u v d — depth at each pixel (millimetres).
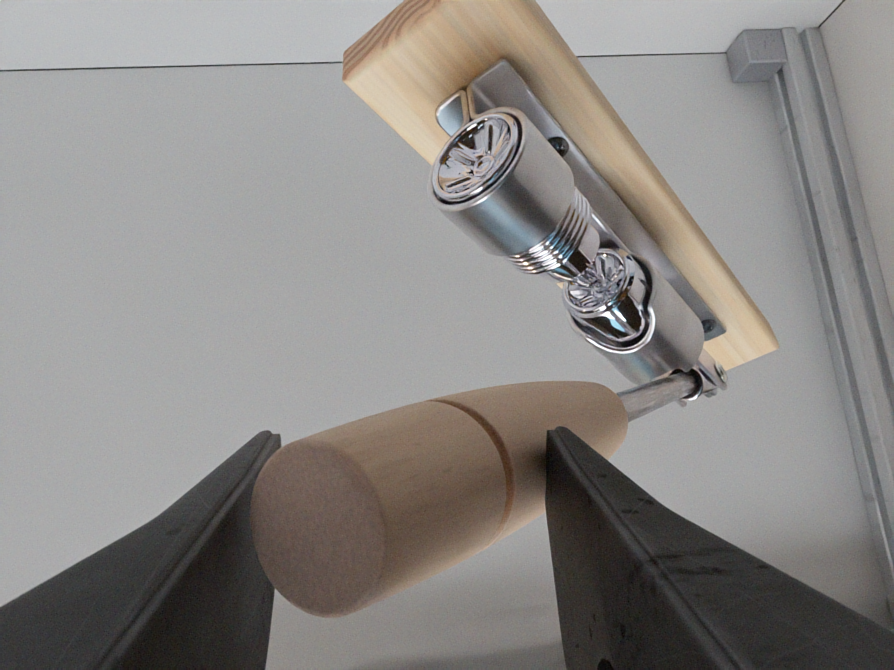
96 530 559
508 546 591
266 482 77
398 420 83
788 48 694
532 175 158
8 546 550
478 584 581
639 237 229
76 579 59
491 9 169
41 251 607
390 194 654
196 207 631
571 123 196
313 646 557
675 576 59
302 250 632
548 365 632
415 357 621
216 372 599
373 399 608
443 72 181
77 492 564
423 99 187
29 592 57
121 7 580
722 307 263
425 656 564
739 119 715
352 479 71
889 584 611
